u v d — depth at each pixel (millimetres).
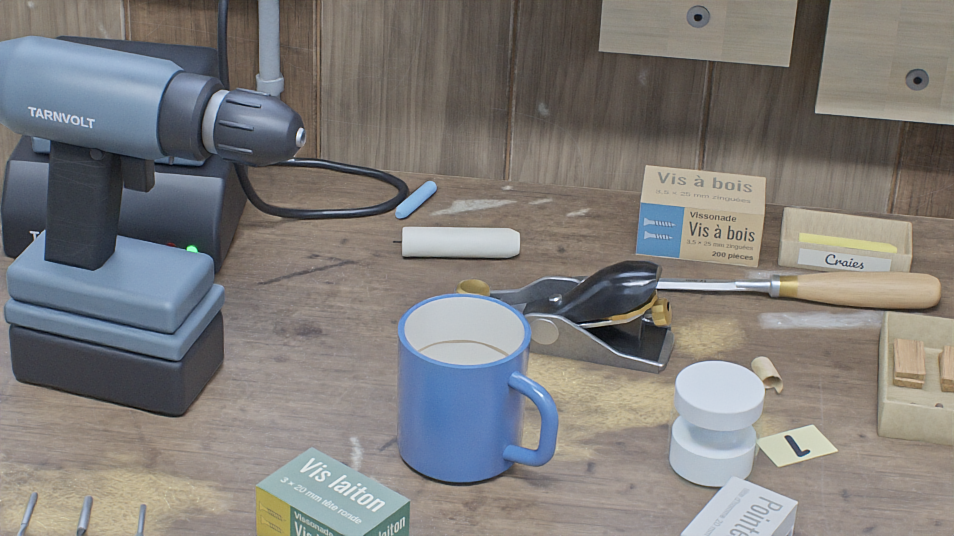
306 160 1628
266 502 1232
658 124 1617
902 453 1349
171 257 1350
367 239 1545
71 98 1254
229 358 1409
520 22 1583
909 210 1634
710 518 1232
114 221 1332
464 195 1605
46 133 1275
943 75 1525
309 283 1491
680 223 1523
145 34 1620
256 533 1256
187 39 1619
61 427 1336
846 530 1280
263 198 1589
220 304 1370
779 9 1510
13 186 1484
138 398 1346
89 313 1328
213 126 1244
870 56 1523
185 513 1269
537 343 1424
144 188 1297
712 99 1601
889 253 1516
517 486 1304
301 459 1255
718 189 1537
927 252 1562
